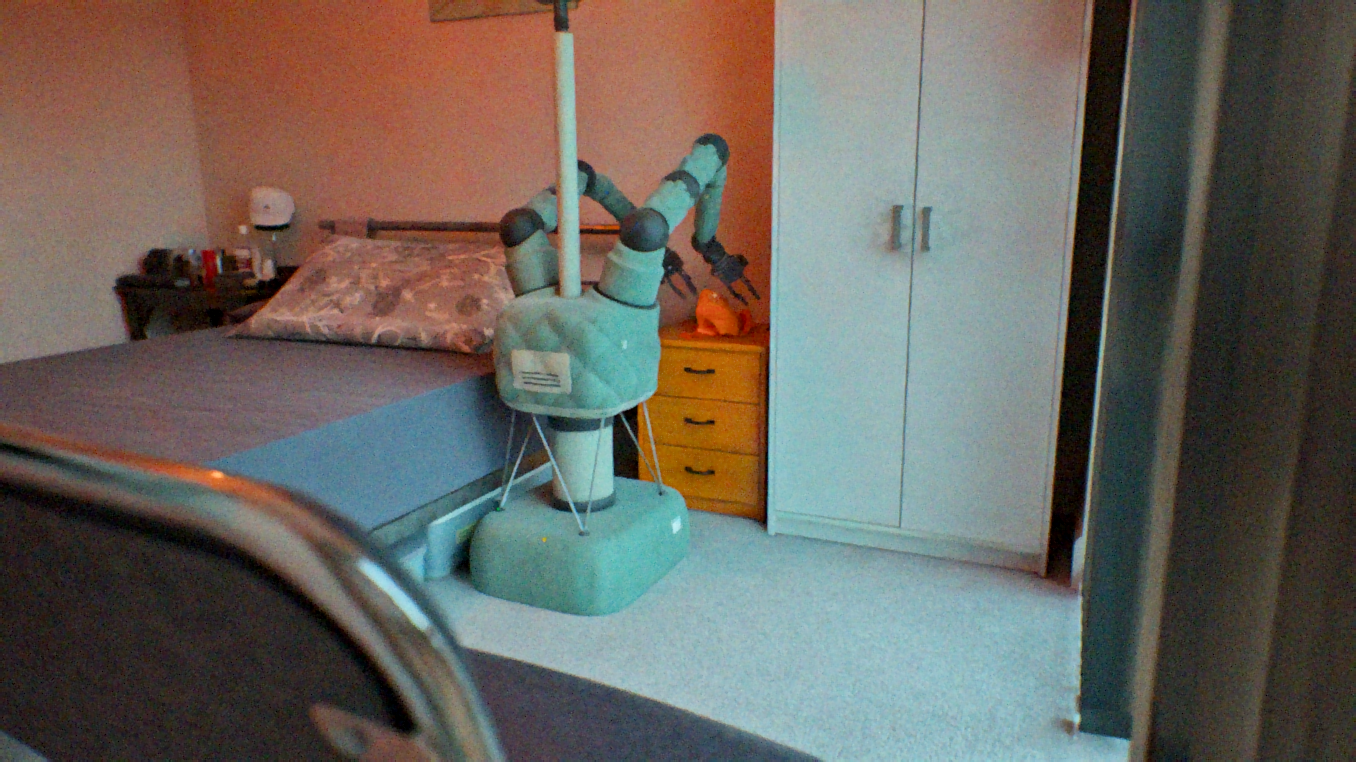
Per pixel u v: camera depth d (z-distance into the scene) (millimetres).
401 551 2240
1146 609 723
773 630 2103
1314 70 430
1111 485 1571
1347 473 339
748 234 3084
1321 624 381
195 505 297
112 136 3667
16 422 1924
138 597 359
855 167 2366
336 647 301
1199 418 517
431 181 3558
